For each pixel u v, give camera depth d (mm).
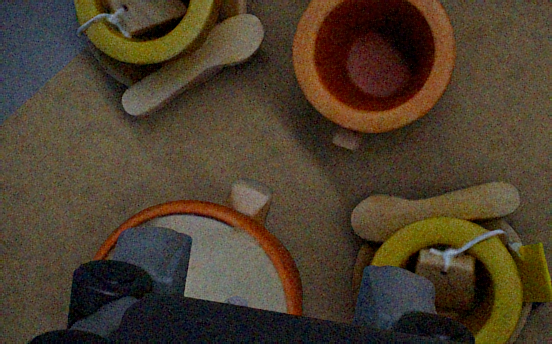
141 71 370
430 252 325
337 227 366
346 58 356
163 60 341
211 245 296
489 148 356
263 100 372
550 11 353
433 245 326
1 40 392
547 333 352
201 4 338
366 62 355
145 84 361
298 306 303
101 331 137
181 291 174
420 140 361
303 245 368
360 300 179
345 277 365
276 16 371
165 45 340
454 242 323
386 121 323
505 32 356
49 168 387
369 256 354
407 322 156
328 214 367
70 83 386
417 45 345
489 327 320
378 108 330
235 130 373
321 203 367
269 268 300
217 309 73
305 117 369
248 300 292
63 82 386
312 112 368
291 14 370
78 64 385
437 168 360
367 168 364
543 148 353
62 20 388
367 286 175
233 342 68
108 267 155
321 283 367
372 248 353
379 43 355
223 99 374
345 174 366
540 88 353
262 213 322
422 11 322
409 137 361
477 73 357
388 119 323
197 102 376
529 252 334
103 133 383
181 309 72
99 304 148
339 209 366
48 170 387
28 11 390
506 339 319
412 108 322
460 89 358
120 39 343
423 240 325
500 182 340
